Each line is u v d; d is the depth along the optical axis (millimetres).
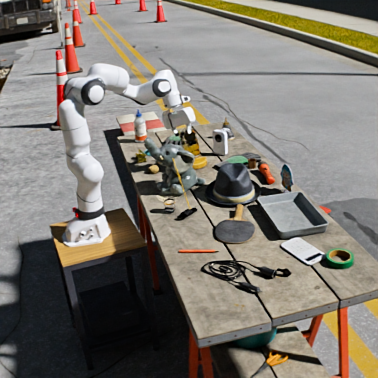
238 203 2101
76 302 2187
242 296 1570
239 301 1548
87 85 1973
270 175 2299
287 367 1913
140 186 2361
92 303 2460
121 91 2182
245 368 1928
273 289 1590
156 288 2907
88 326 2452
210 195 2225
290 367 1911
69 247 2208
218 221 2015
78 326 2239
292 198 2121
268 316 1494
